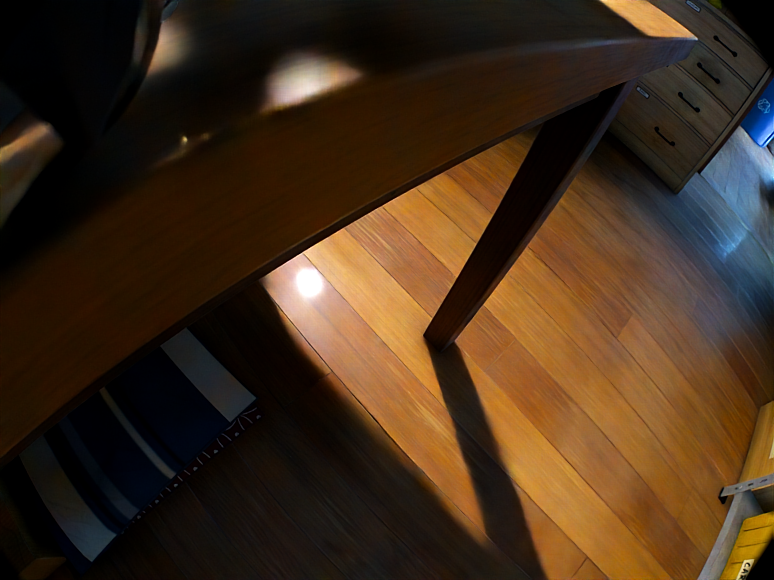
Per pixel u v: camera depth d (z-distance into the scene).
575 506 0.705
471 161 1.142
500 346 0.861
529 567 0.634
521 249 0.540
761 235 1.449
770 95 1.953
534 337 0.885
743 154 2.008
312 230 0.073
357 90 0.053
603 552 0.656
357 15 0.066
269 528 0.615
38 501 0.435
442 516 0.671
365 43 0.059
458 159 0.207
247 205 0.055
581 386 0.843
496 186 1.107
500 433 0.766
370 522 0.650
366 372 0.787
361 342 0.816
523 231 0.483
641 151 1.377
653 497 0.727
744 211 1.505
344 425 0.730
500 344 0.863
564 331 0.908
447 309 0.717
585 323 0.929
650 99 1.200
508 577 0.621
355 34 0.061
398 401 0.769
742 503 0.632
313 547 0.611
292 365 0.769
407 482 0.695
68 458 0.483
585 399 0.829
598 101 0.308
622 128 1.389
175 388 0.587
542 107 0.105
